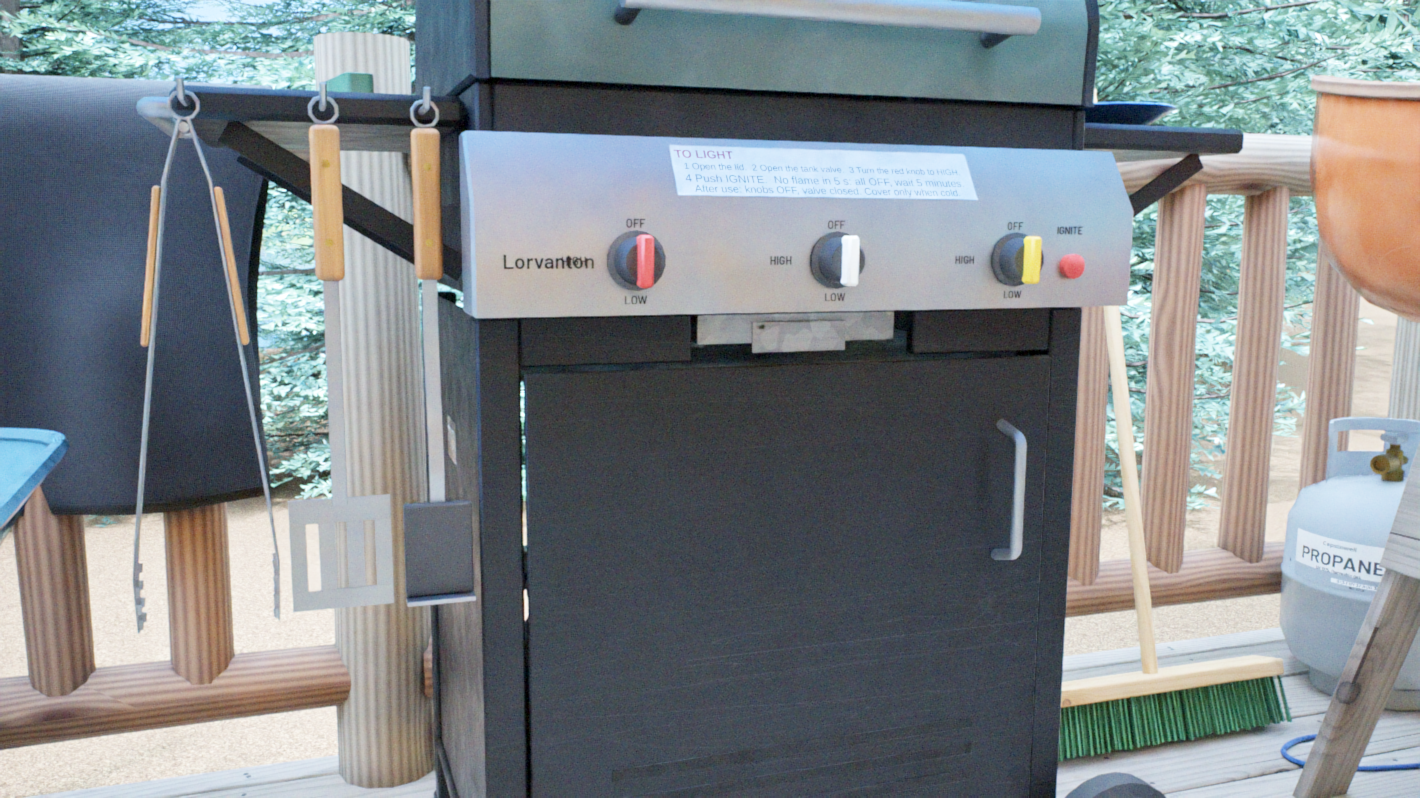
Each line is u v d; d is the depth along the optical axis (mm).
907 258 1098
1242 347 2110
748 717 1172
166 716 1556
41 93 1401
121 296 1429
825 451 1158
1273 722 1831
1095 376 1975
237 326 972
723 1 993
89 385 1439
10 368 1432
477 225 963
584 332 1069
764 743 1182
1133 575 1816
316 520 1026
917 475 1197
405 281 1574
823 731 1203
